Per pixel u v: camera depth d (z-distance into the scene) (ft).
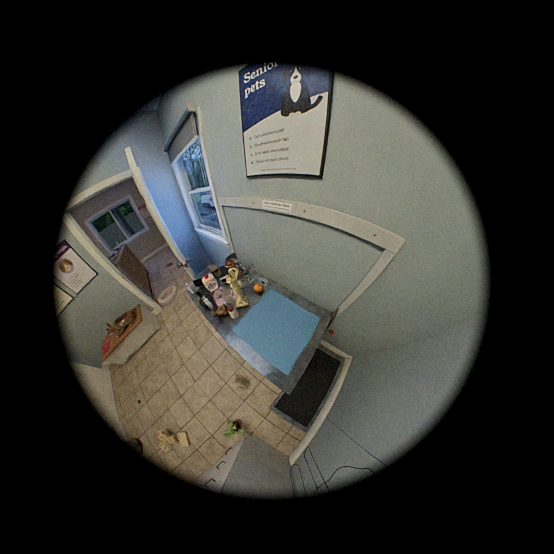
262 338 2.066
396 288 1.270
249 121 0.847
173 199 3.565
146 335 3.800
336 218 1.303
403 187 0.592
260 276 3.181
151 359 3.432
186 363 3.667
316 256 2.002
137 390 2.263
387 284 1.356
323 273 2.142
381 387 1.458
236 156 1.440
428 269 0.790
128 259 4.848
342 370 3.414
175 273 7.526
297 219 1.751
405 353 1.426
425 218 0.585
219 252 4.944
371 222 1.073
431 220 0.542
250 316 2.379
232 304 2.589
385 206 0.847
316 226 1.629
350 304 2.139
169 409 2.216
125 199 4.891
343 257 1.658
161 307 5.348
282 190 1.535
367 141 0.518
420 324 1.146
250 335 2.104
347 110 0.374
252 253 3.282
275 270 3.114
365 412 1.306
